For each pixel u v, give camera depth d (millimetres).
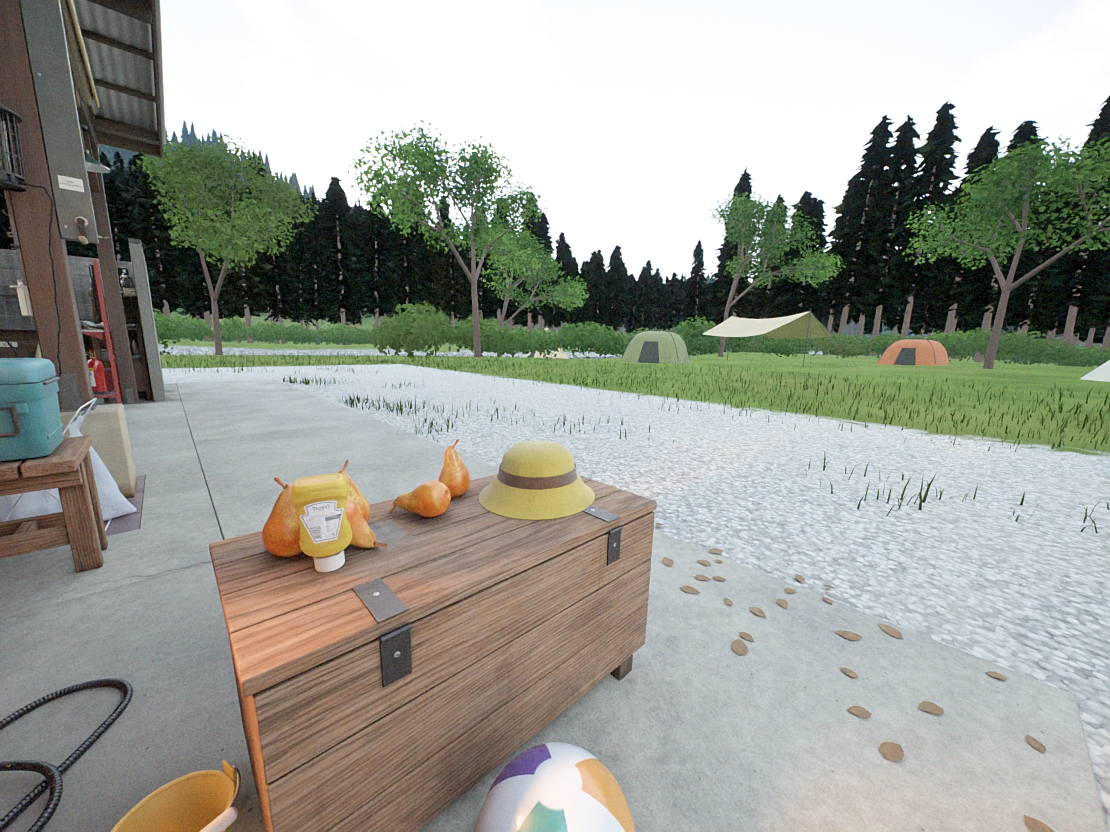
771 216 25047
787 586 1354
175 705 860
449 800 644
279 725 453
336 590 581
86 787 697
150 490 2043
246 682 425
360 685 512
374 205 14994
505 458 910
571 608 785
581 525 810
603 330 24412
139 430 3305
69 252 35280
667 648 1064
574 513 862
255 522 1723
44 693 877
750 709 888
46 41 1631
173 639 1048
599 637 870
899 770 762
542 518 831
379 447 2970
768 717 869
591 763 565
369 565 648
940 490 2184
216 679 929
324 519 607
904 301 36573
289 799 472
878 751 799
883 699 919
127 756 752
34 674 925
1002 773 759
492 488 915
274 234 16379
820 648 1075
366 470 2444
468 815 675
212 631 1081
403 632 534
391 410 4426
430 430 3457
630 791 718
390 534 752
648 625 1150
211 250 16280
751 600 1274
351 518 671
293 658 456
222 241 15455
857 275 37875
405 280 49652
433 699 593
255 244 16088
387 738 550
